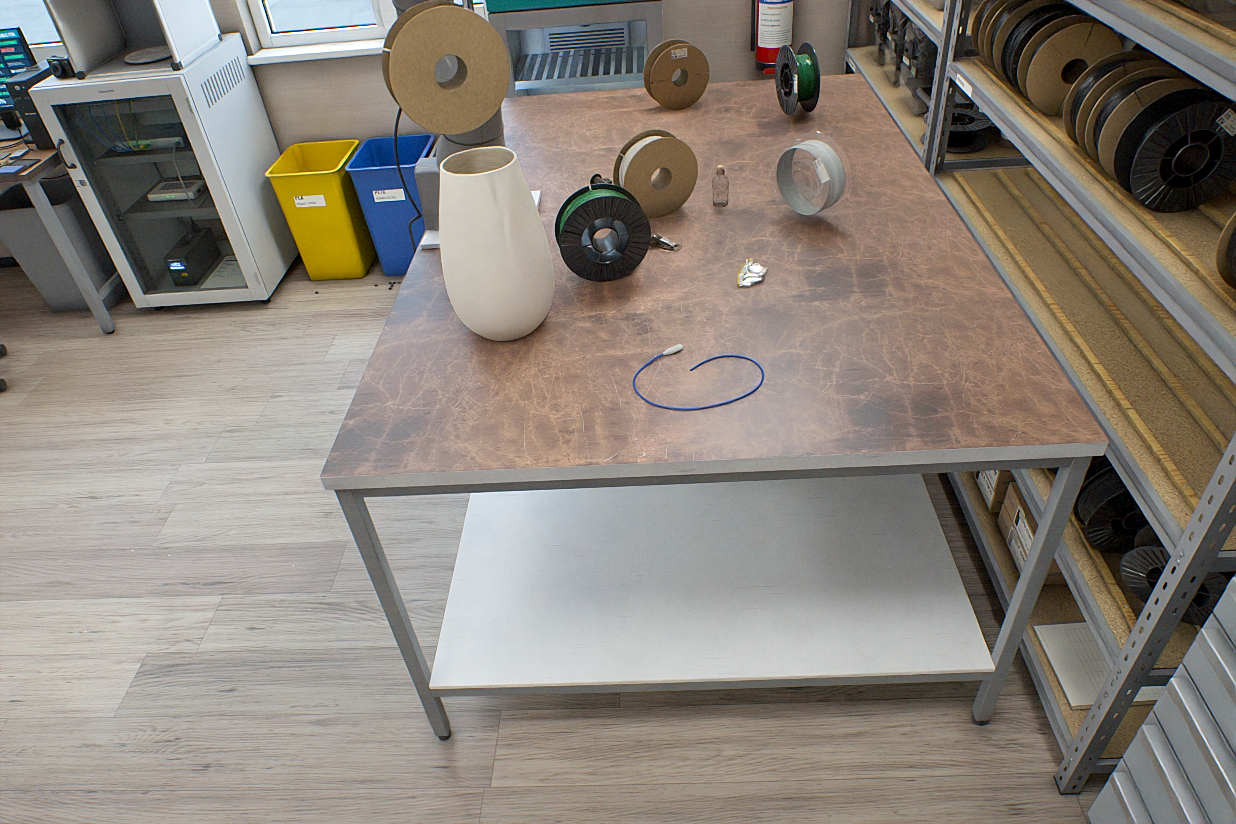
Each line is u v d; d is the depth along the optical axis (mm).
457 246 1523
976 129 2448
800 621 1865
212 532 2550
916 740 1863
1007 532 2119
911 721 1900
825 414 1423
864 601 1894
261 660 2165
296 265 3895
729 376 1526
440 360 1637
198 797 1881
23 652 2239
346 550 2450
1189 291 1265
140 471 2804
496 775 1874
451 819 1803
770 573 1978
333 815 1827
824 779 1810
